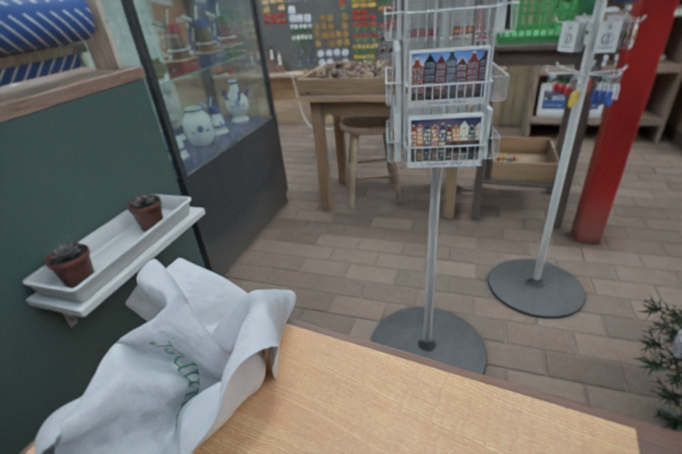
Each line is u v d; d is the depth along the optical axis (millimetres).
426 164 842
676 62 2372
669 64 2316
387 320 1414
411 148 823
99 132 1040
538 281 1482
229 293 528
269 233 2014
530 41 1495
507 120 3050
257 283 1677
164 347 399
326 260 1780
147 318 474
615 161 1515
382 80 1707
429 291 1163
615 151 1496
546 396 401
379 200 2222
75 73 1117
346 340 485
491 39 1674
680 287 1452
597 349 1251
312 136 3259
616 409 1080
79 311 853
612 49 987
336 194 2329
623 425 369
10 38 854
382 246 1831
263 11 3172
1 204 838
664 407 1074
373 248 1824
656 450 348
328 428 389
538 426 373
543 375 1191
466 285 1556
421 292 1544
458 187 2270
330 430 387
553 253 1682
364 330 1401
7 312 870
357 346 473
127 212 1135
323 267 1733
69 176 974
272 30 3230
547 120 2674
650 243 1685
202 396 379
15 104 844
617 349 1245
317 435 384
